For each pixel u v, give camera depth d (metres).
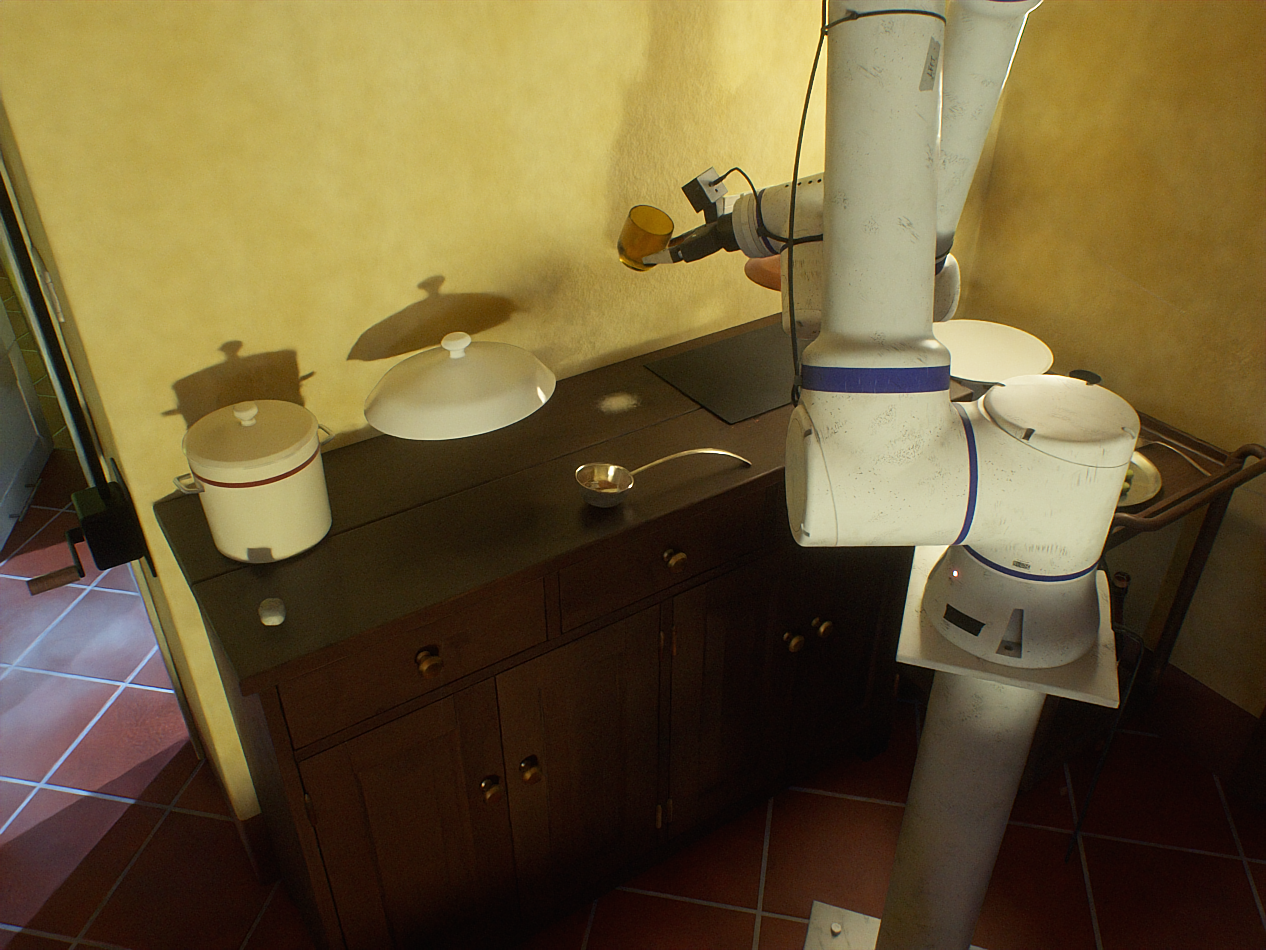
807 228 1.474
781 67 1.783
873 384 1.053
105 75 1.236
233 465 1.299
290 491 1.351
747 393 1.770
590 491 1.455
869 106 1.030
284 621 1.298
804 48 1.791
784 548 1.717
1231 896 1.973
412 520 1.475
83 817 2.152
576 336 1.808
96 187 1.286
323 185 1.441
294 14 1.319
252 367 1.507
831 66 1.060
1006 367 2.015
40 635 2.622
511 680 1.497
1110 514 1.108
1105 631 1.224
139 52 1.244
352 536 1.445
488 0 1.448
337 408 1.615
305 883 1.564
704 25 1.659
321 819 1.415
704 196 1.560
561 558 1.409
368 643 1.290
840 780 2.213
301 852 1.449
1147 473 1.891
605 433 1.671
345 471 1.584
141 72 1.255
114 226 1.318
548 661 1.522
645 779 1.807
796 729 2.017
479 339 1.700
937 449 1.070
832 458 1.068
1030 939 1.904
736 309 1.992
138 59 1.247
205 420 1.383
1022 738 1.293
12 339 3.143
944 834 1.402
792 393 1.149
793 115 1.847
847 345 1.068
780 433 1.665
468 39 1.458
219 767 1.900
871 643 2.038
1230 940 1.898
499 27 1.475
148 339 1.407
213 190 1.364
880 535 1.101
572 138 1.622
